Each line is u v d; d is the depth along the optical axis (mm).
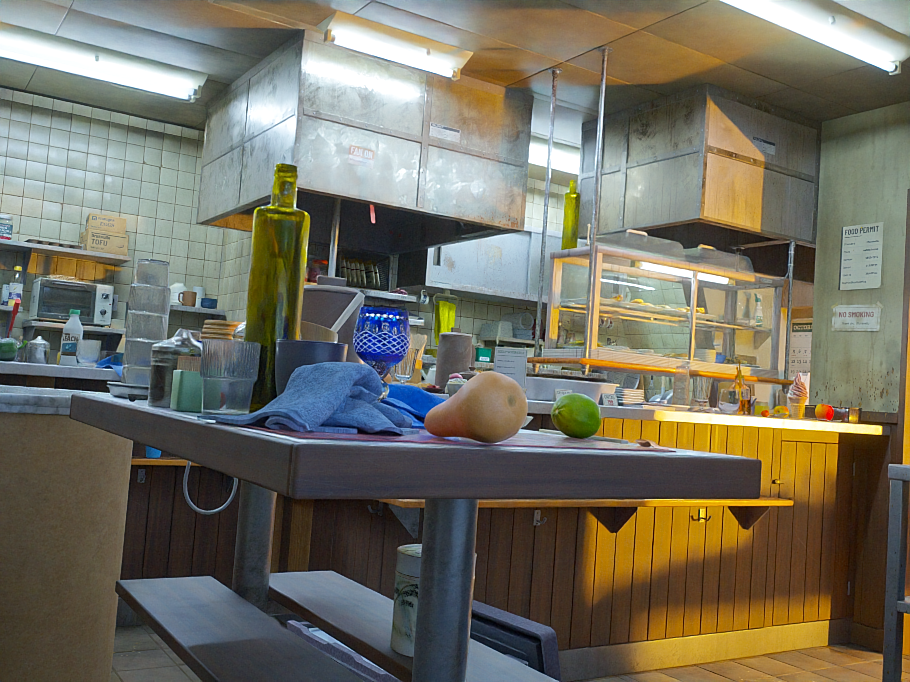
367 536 3113
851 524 4010
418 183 3984
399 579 1213
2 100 4818
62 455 1783
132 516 3444
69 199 4987
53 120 4949
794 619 3796
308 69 3716
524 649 2309
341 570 3258
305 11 3538
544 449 862
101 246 4860
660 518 3394
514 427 832
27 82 4696
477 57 3888
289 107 3770
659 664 3377
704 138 3968
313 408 830
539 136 4992
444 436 889
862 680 3429
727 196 4043
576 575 3175
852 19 3220
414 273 5223
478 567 2959
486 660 1196
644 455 911
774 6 3096
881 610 3908
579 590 3181
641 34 3522
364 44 3666
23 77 4618
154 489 3490
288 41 3842
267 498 1502
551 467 844
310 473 717
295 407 826
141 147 5196
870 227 4124
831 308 4256
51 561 1769
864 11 3184
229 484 3607
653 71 3901
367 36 3646
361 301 1558
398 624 1206
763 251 5421
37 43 4019
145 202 5203
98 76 4260
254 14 3604
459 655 989
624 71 3926
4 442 1715
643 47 3648
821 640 3893
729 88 4037
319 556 3426
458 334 3090
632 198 4321
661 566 3393
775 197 4216
